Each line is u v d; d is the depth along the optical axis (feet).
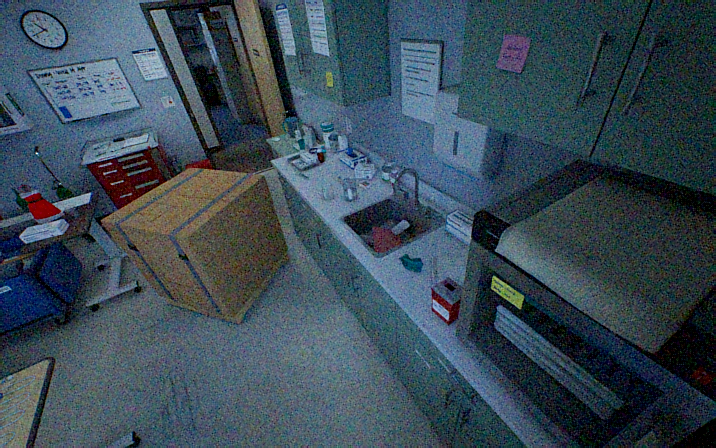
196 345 7.184
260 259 7.917
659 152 1.921
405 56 5.008
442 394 4.250
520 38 2.376
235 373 6.541
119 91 10.378
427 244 4.909
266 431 5.591
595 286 1.730
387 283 4.323
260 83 11.914
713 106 1.652
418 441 5.254
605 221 2.179
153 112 11.174
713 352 1.427
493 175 4.306
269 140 10.435
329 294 8.066
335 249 6.234
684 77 1.703
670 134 1.844
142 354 7.121
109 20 9.484
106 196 11.638
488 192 4.647
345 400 5.899
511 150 4.022
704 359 1.467
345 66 5.073
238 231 7.029
